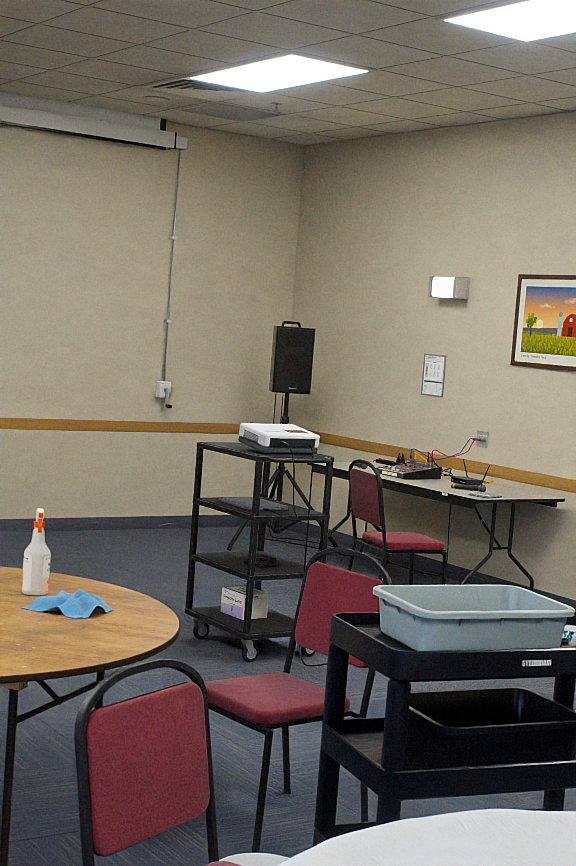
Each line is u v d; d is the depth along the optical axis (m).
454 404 9.378
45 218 9.794
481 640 3.608
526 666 3.582
